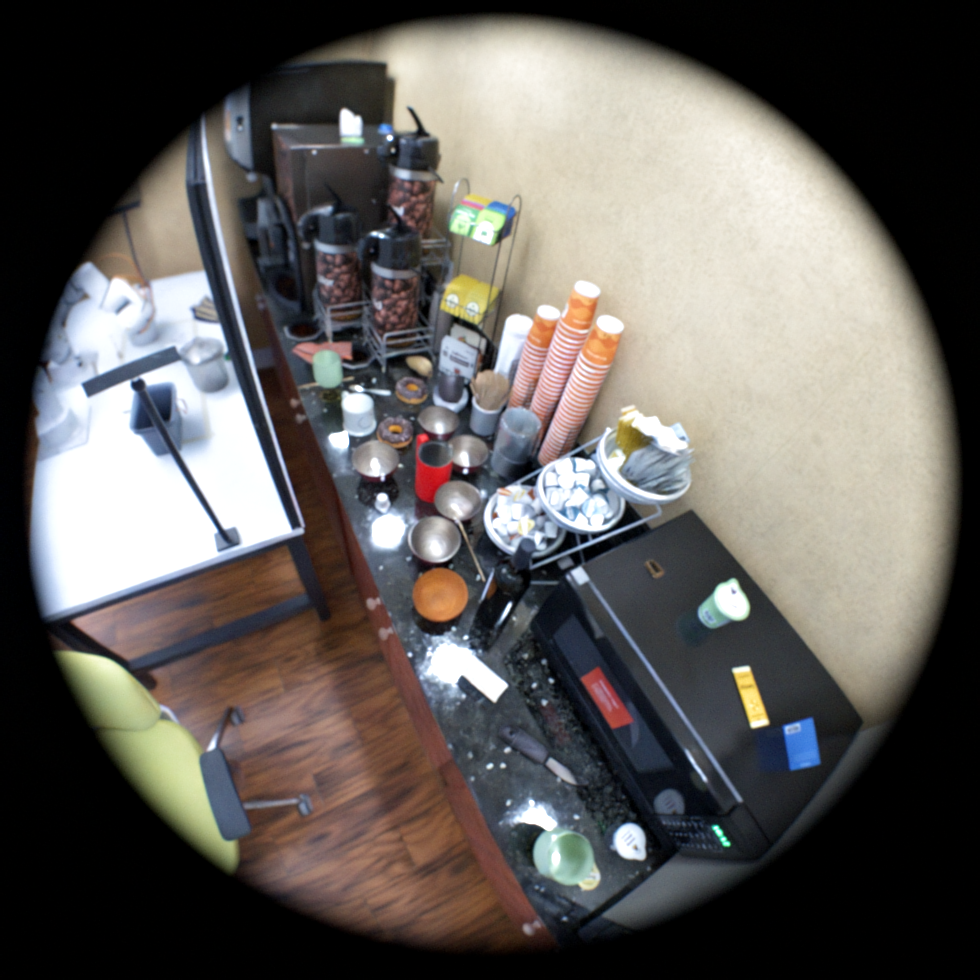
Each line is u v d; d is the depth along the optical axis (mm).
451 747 751
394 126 1579
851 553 636
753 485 771
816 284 568
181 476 1159
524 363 1133
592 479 955
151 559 990
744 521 810
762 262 628
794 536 723
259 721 1415
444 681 825
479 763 742
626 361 957
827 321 572
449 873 1232
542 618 839
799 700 625
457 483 1060
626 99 716
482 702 813
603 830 699
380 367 1401
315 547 1895
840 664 692
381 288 1212
